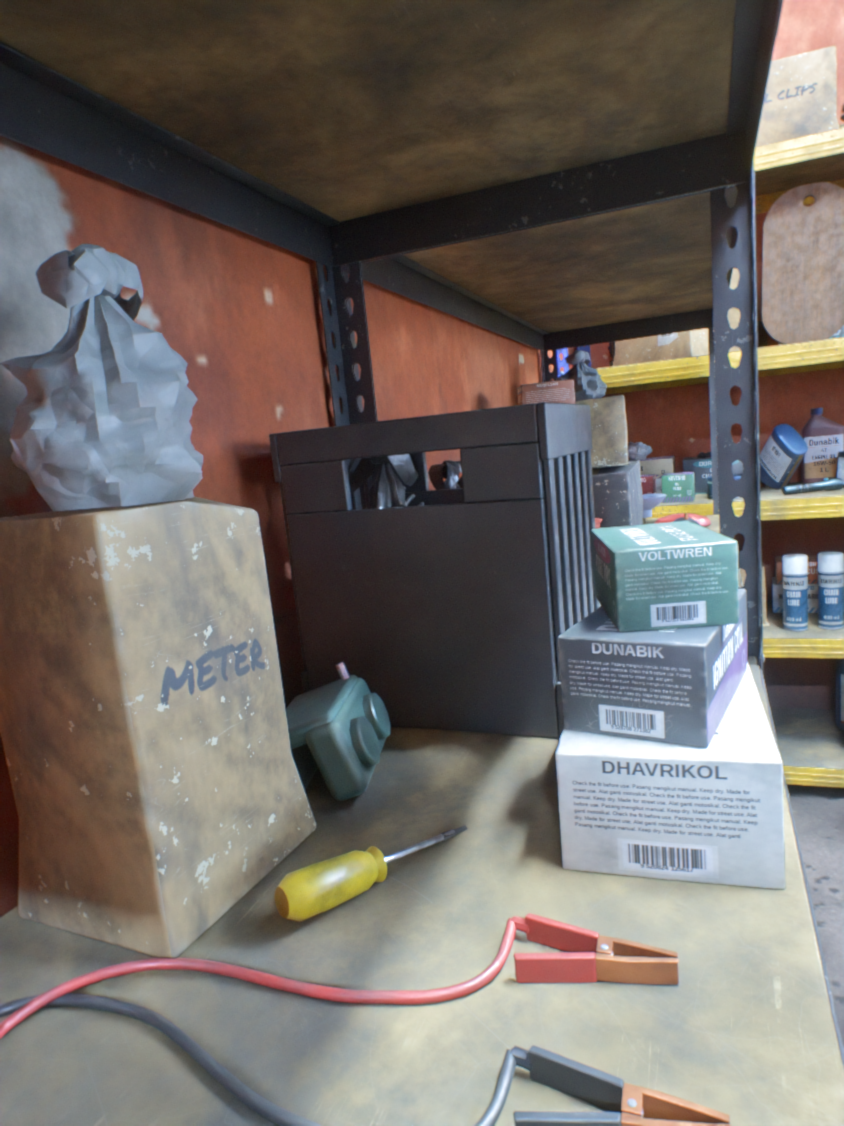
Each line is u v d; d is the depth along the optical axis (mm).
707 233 1063
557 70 539
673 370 1977
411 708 661
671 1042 303
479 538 603
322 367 856
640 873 414
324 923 402
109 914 396
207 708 408
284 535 769
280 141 613
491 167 719
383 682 667
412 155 670
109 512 358
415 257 1035
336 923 401
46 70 468
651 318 1863
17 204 479
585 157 717
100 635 363
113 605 359
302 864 462
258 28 450
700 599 423
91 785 383
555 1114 262
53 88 490
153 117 550
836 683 2269
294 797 485
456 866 444
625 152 714
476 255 1058
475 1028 320
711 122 662
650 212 927
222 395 677
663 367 1984
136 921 389
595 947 352
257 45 468
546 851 450
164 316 607
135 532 371
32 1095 308
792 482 2346
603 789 412
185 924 390
